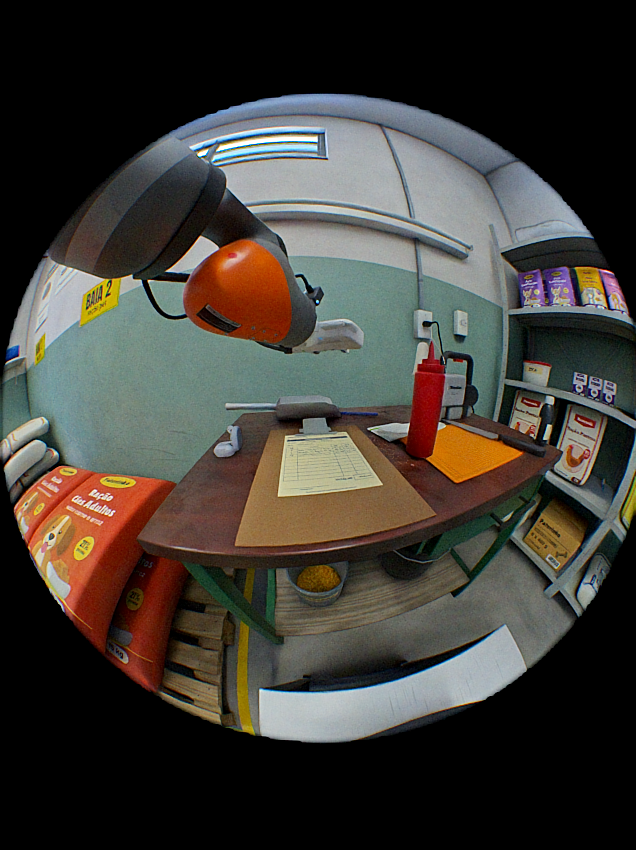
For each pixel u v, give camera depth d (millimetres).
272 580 555
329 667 295
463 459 288
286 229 492
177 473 718
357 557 162
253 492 229
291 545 155
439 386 264
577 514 314
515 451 287
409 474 267
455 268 612
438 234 491
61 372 395
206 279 128
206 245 457
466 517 180
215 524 171
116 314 445
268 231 166
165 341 548
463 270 618
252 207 401
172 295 496
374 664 291
